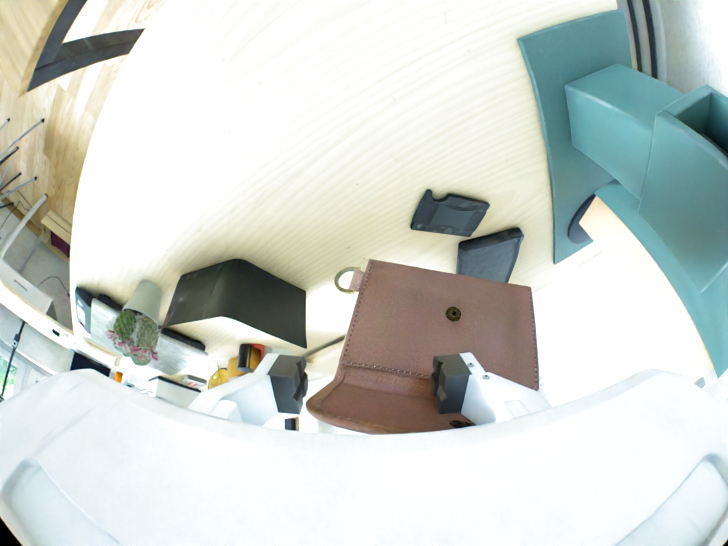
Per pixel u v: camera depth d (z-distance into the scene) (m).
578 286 0.440
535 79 0.162
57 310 0.868
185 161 0.186
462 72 0.167
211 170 0.201
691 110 0.056
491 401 0.066
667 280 0.149
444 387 0.076
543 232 0.337
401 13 0.128
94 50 0.103
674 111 0.064
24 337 0.511
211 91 0.148
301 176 0.226
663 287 0.154
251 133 0.185
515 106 0.191
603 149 0.162
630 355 0.300
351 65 0.157
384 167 0.232
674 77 0.268
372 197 0.256
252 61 0.140
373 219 0.278
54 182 0.690
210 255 0.279
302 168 0.220
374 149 0.216
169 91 0.135
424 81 0.173
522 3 0.112
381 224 0.285
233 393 0.061
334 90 0.171
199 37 0.111
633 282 0.198
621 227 0.214
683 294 0.116
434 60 0.159
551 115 0.189
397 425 0.075
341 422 0.069
